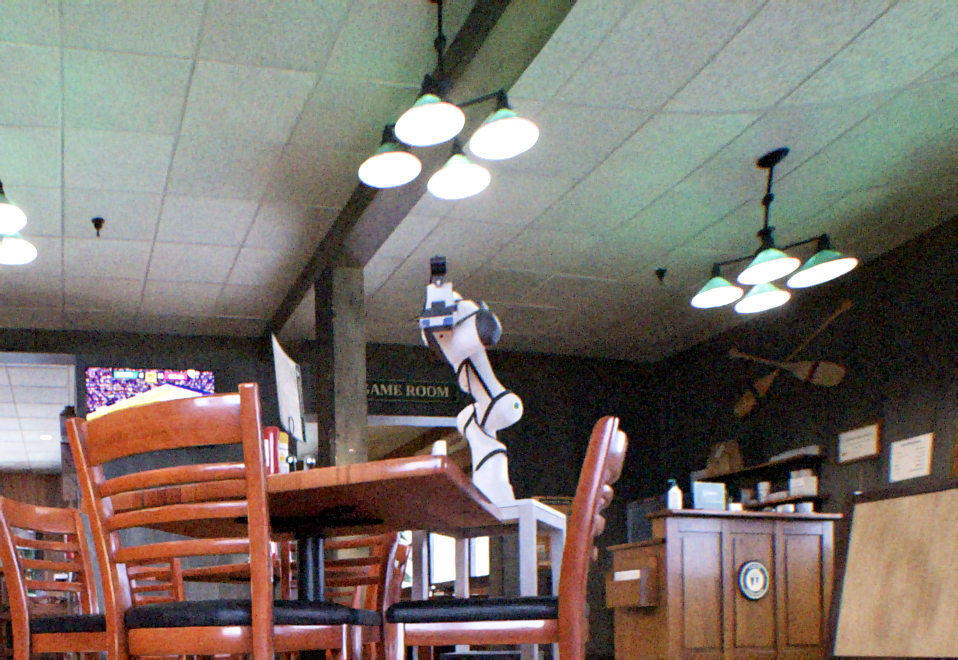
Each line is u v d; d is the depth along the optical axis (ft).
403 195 14.530
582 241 17.611
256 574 4.919
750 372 22.203
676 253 18.087
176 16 10.768
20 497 42.010
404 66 11.857
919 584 10.602
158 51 11.441
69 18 10.748
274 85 12.289
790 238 17.558
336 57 11.648
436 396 24.580
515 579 25.315
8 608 28.945
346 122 13.298
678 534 16.500
